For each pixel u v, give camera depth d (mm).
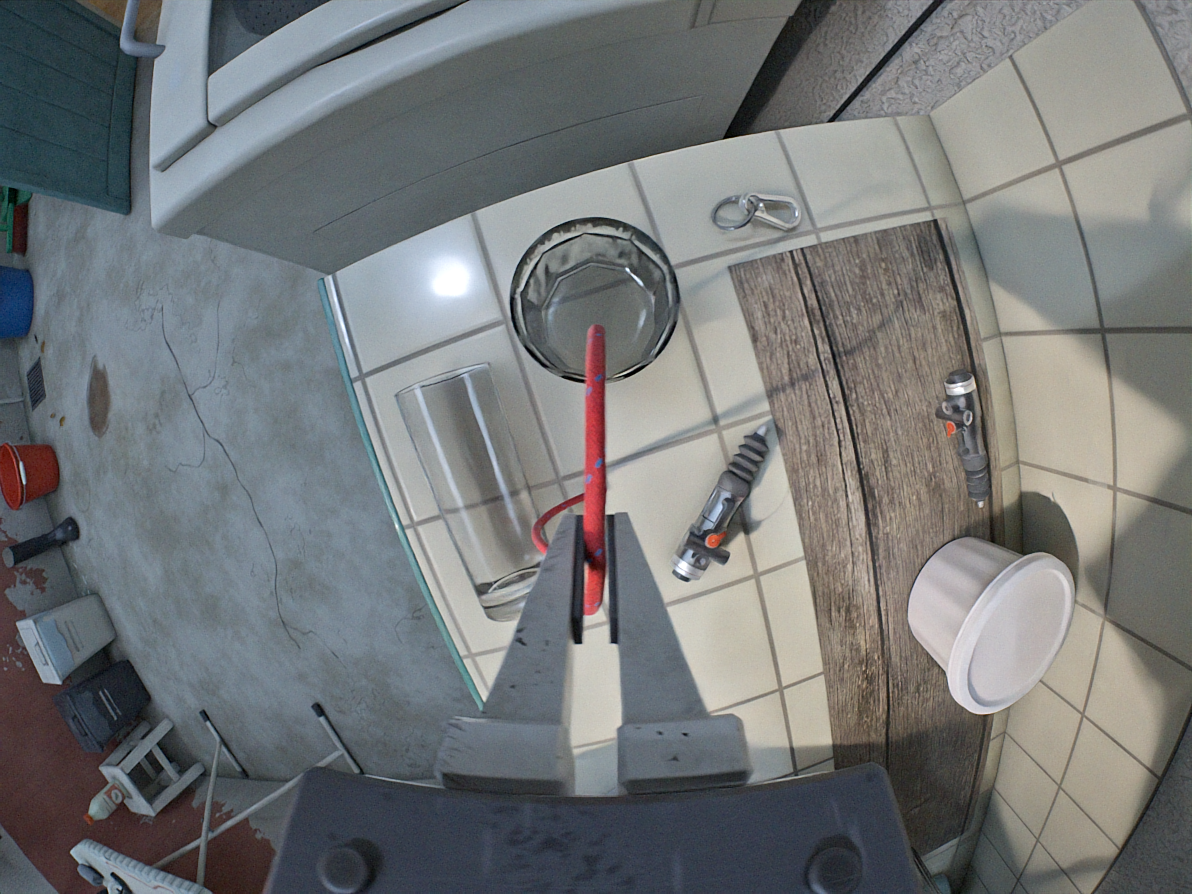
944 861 401
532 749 62
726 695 350
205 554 1275
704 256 305
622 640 83
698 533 303
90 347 1177
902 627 341
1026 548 326
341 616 1291
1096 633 235
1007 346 302
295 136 285
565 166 543
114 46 852
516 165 499
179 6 229
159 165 263
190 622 1316
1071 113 154
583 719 353
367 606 1284
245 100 258
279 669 1328
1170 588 159
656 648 81
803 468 323
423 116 339
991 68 196
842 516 327
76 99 744
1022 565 237
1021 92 183
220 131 269
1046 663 245
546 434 322
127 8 193
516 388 318
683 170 296
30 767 707
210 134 269
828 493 325
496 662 346
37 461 1120
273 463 1228
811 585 335
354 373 317
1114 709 203
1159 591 170
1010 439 319
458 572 336
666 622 86
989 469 322
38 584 1119
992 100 211
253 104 267
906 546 331
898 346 310
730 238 303
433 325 312
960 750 365
